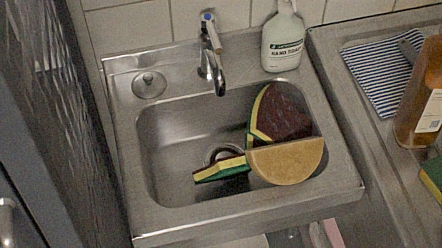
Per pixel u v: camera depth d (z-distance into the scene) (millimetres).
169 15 1094
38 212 531
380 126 1061
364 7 1201
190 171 1178
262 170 980
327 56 1146
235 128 1231
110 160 1338
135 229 972
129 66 1154
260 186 1157
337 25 1192
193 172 1116
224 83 1050
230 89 1144
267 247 1596
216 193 1149
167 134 1197
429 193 983
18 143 447
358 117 1064
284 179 995
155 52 1140
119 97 1130
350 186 1013
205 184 1160
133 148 1064
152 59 1154
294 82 1147
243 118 1215
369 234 1085
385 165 1007
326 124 1089
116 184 1422
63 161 982
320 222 1542
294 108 1084
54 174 515
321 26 1219
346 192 1014
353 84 1109
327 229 1497
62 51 945
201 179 1102
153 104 1124
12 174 476
